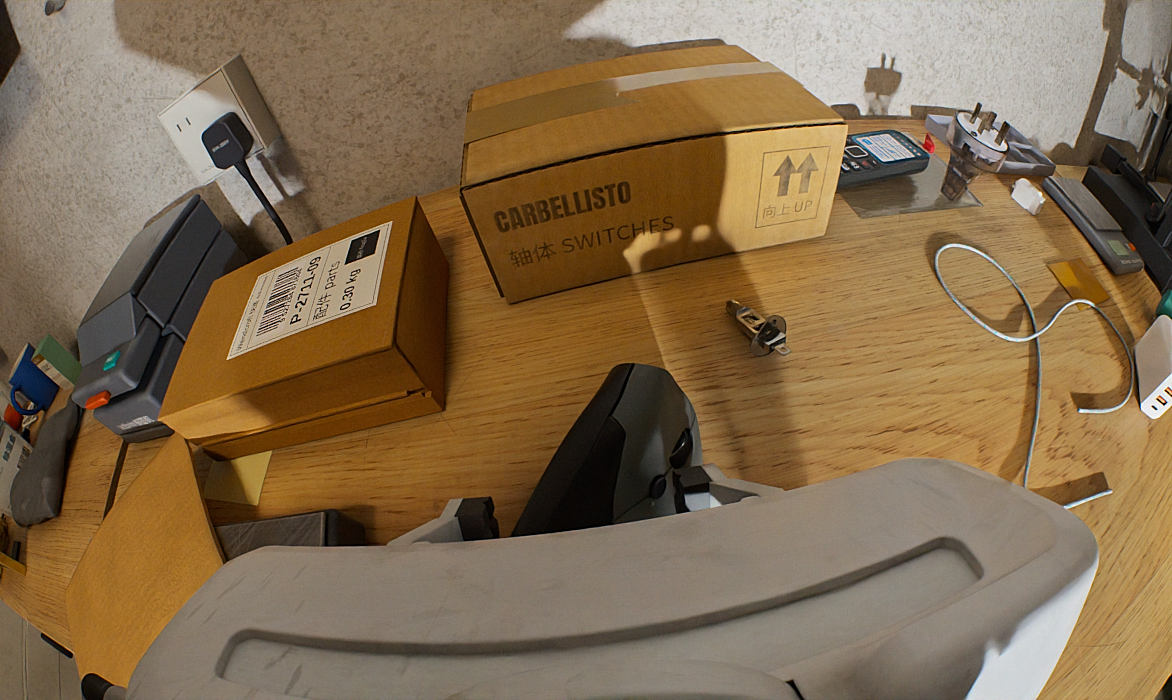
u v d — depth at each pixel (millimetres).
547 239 239
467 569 86
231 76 228
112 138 229
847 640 53
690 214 240
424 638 65
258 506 220
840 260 257
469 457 220
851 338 223
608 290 270
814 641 55
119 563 161
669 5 282
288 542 167
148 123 240
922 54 307
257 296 235
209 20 199
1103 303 194
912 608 54
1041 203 245
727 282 259
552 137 217
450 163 374
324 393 207
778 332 215
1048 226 248
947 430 182
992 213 264
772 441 200
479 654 64
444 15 265
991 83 320
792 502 94
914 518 74
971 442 175
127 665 120
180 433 210
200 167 273
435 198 369
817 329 230
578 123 222
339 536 175
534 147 213
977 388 190
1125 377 159
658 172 215
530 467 212
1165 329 122
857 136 304
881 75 333
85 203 260
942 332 214
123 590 149
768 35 305
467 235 327
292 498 220
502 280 256
